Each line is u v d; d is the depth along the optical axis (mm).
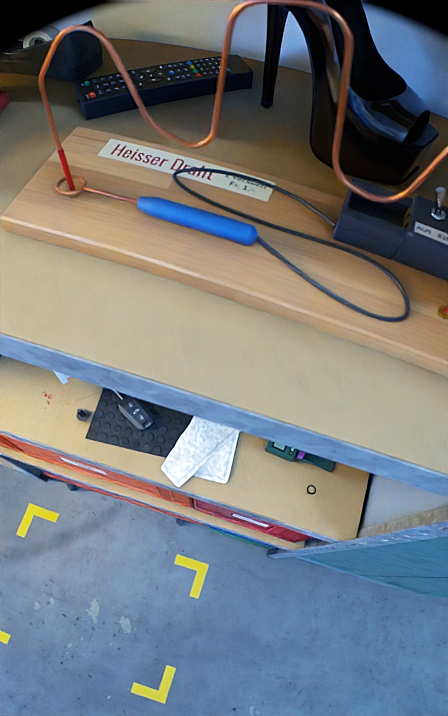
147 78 389
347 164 372
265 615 1484
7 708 1305
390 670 1451
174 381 300
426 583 1114
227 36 182
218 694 1385
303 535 917
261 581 1521
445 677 1453
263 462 754
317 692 1410
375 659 1460
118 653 1402
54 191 329
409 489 591
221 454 745
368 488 772
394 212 329
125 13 448
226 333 316
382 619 1509
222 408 302
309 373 311
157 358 305
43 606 1430
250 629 1464
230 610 1480
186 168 343
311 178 381
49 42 364
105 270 327
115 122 390
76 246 324
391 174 362
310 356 316
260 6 411
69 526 1528
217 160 354
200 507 1073
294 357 314
